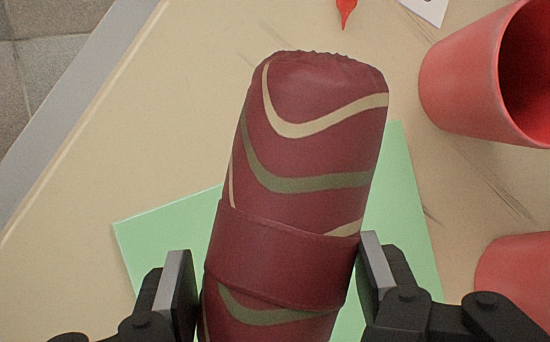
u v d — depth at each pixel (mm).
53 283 376
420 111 504
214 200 412
